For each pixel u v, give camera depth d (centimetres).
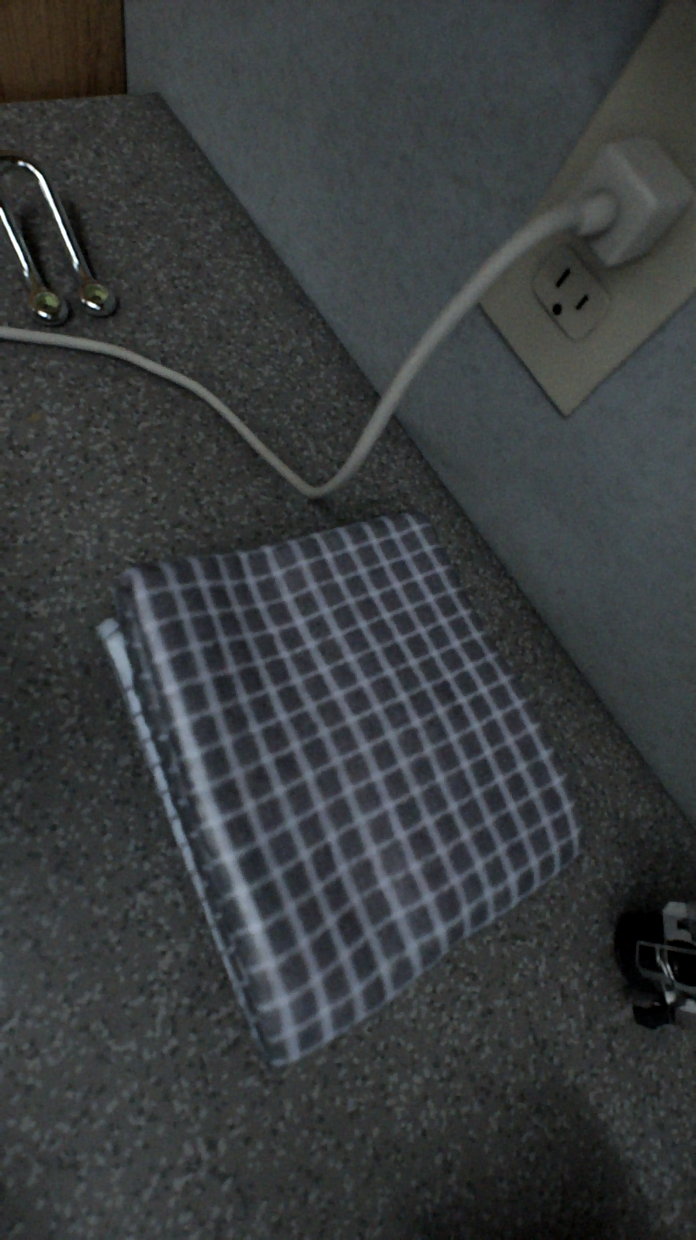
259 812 17.8
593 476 26.4
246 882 16.8
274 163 32.6
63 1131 19.2
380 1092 22.7
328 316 35.5
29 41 34.8
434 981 24.7
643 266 20.2
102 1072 20.1
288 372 33.1
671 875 30.4
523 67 20.5
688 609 25.9
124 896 22.0
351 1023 17.6
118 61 38.5
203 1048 21.3
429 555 24.6
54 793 22.4
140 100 36.4
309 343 34.3
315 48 26.8
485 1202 22.6
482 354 27.9
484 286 16.4
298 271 35.6
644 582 27.0
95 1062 20.1
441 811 20.2
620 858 29.7
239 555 21.8
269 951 16.5
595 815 30.1
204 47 32.5
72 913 21.3
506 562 33.8
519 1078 24.5
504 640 31.9
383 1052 23.2
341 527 24.1
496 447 30.1
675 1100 26.5
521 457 29.1
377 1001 17.9
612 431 24.6
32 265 28.7
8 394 27.1
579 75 19.3
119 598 19.0
